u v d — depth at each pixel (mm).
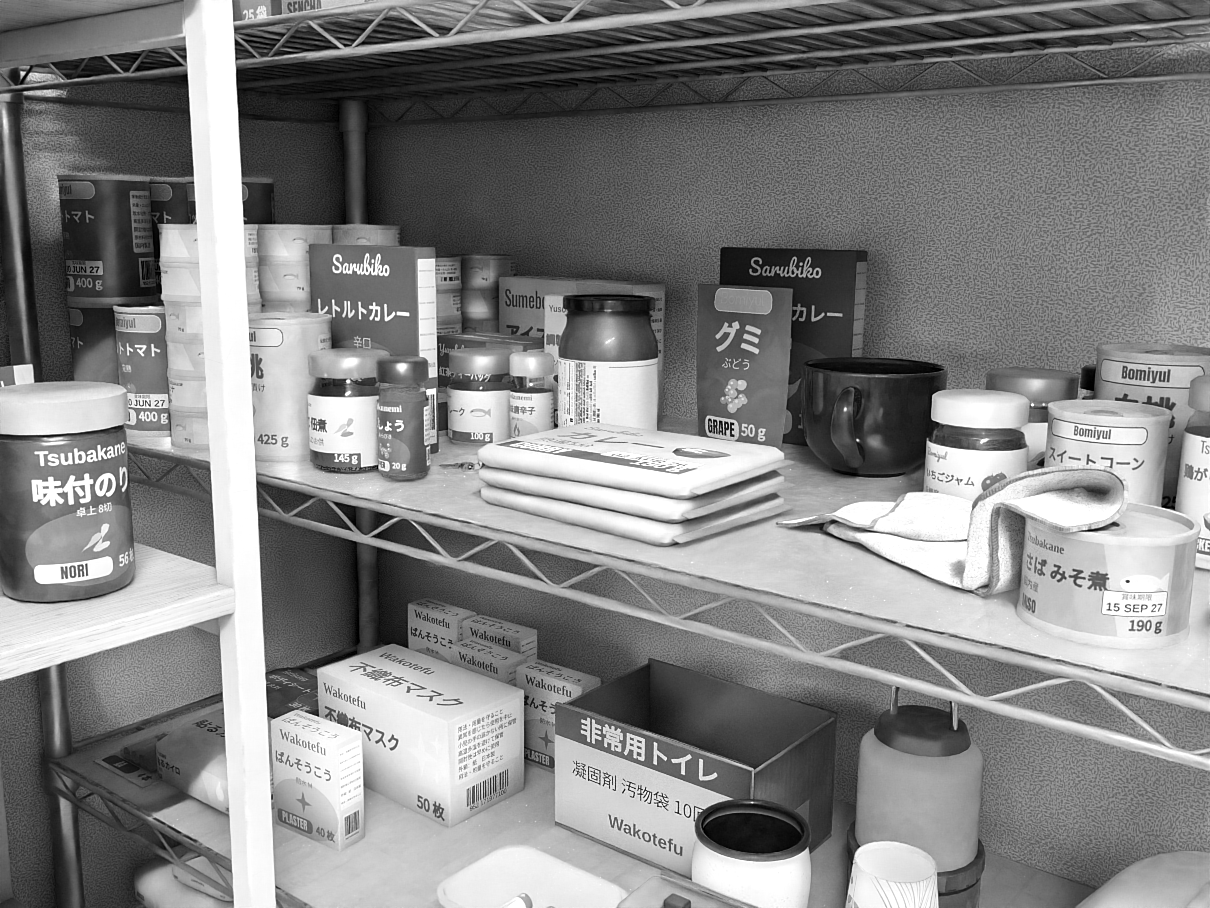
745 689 1064
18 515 759
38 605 770
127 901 1299
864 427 856
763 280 1008
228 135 760
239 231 775
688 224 1133
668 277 1157
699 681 1095
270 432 917
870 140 1007
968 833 878
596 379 896
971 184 959
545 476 751
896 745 877
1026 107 923
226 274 772
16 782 1183
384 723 1082
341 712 1122
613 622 1266
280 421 915
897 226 1003
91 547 775
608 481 716
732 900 789
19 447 749
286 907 1152
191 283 938
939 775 859
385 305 945
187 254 935
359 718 1105
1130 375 741
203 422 960
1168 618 540
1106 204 897
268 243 994
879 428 854
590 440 798
